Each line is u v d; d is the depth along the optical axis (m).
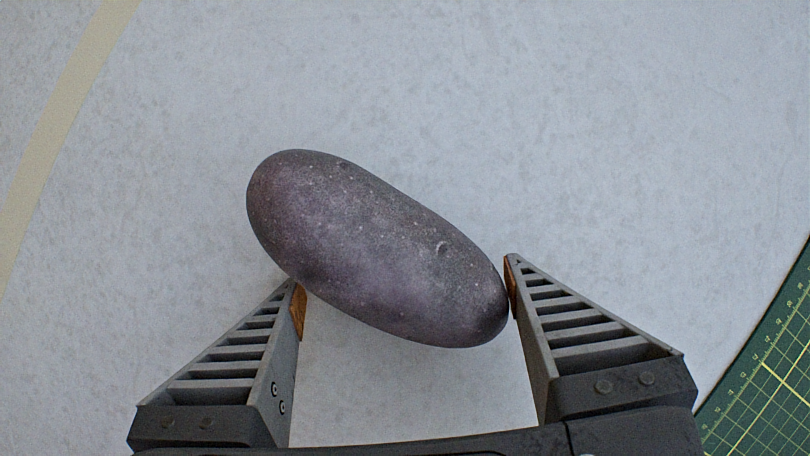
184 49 0.200
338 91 0.199
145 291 0.212
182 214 0.207
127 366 0.217
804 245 0.198
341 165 0.170
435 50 0.196
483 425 0.213
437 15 0.195
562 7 0.192
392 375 0.212
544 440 0.104
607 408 0.117
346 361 0.212
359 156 0.202
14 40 0.201
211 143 0.204
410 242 0.164
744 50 0.189
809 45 0.187
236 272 0.209
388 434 0.215
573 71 0.195
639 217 0.200
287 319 0.172
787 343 0.201
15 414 0.225
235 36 0.198
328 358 0.212
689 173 0.197
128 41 0.200
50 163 0.207
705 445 0.208
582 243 0.202
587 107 0.196
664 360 0.125
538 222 0.202
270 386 0.145
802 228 0.197
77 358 0.218
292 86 0.200
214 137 0.203
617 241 0.202
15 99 0.205
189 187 0.206
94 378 0.219
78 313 0.215
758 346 0.201
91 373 0.219
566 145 0.198
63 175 0.208
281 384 0.156
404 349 0.210
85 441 0.224
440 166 0.201
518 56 0.195
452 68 0.197
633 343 0.134
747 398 0.204
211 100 0.202
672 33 0.191
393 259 0.162
